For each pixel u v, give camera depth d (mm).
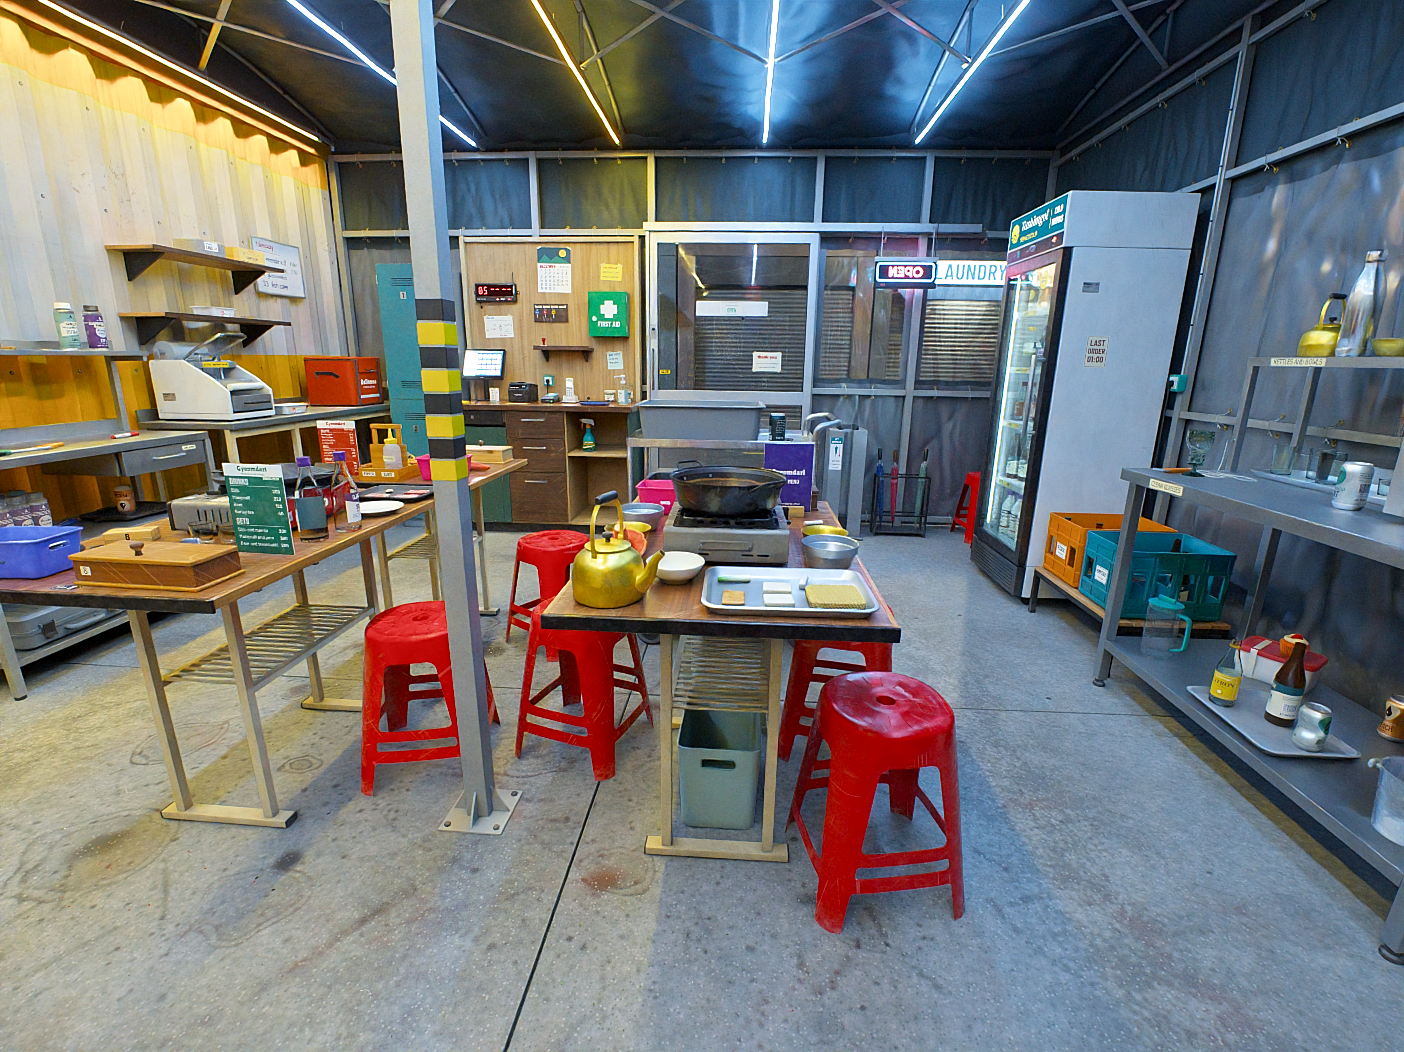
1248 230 2470
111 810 1631
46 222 2556
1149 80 3036
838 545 1448
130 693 2208
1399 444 1815
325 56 3263
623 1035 1111
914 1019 1145
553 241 4298
